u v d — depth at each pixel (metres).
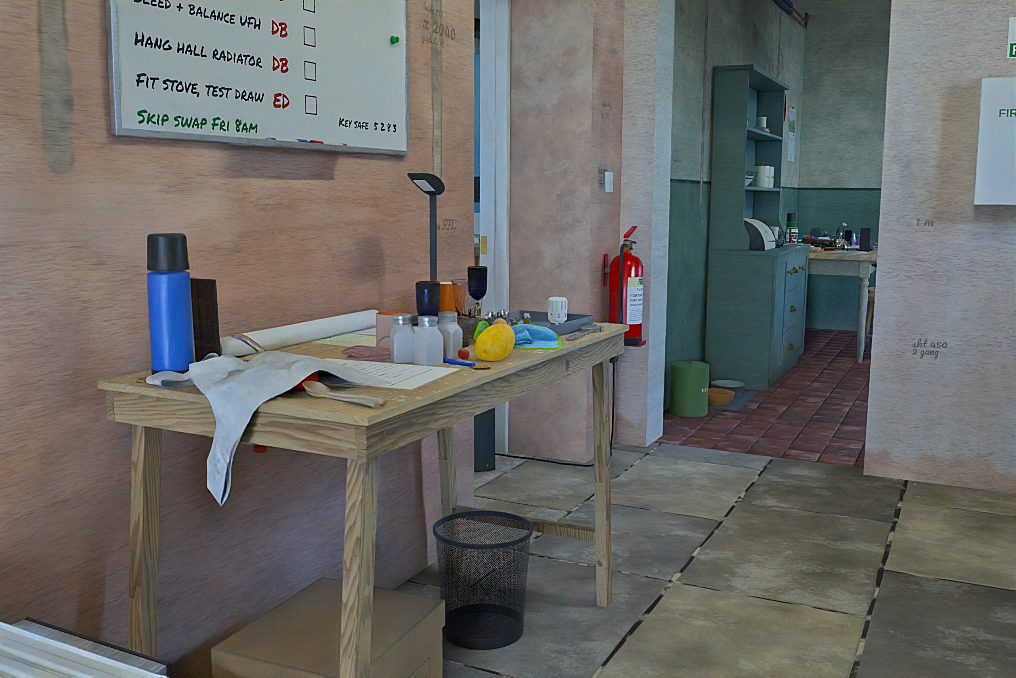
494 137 4.001
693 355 5.512
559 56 3.870
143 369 1.852
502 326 1.925
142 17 1.768
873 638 2.442
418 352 1.882
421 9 2.653
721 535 3.195
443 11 2.759
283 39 2.128
